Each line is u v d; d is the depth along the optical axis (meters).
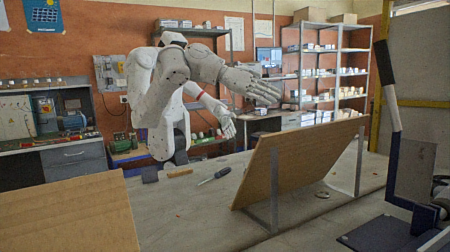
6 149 1.820
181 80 0.712
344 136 0.803
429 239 0.539
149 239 0.681
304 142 0.704
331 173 1.027
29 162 2.396
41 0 2.253
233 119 2.996
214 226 0.722
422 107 1.212
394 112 0.609
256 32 3.395
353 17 3.788
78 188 0.390
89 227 0.377
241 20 3.254
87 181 0.398
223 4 3.096
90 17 2.457
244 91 0.702
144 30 2.716
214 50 3.140
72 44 2.426
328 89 3.992
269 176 0.747
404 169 0.616
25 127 2.225
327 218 0.722
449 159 1.151
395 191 0.643
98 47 2.537
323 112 3.775
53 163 1.939
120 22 2.590
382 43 0.606
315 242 0.623
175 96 1.258
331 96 3.843
